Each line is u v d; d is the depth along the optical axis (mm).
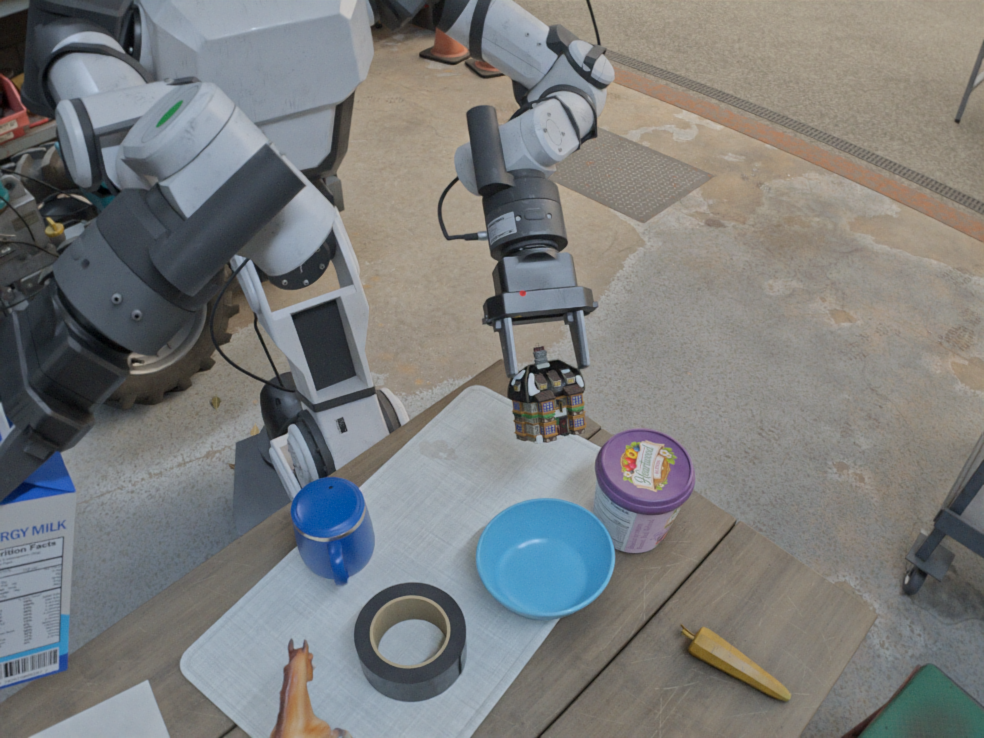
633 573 860
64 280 425
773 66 4149
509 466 966
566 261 806
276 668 764
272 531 888
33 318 459
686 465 830
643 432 862
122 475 1938
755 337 2395
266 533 886
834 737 1483
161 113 443
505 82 3793
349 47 869
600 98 1003
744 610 826
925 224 2954
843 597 837
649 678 769
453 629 751
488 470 960
